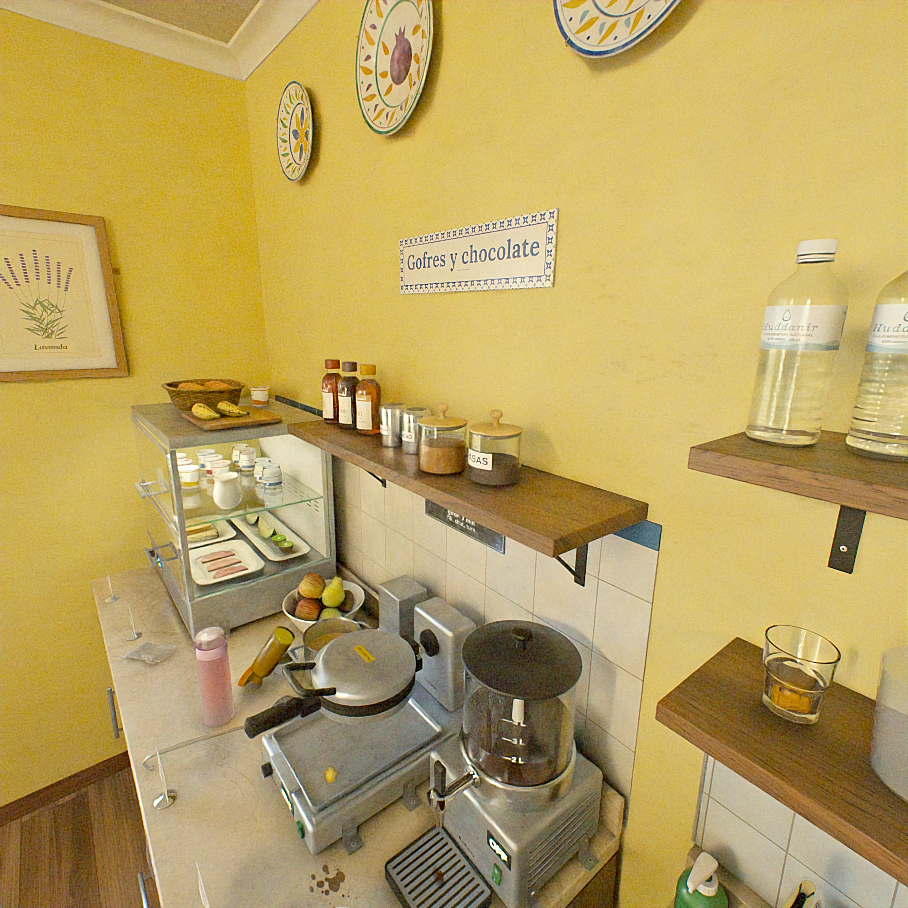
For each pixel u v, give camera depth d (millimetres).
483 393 1108
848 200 583
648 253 772
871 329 489
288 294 1858
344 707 950
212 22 1644
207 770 1077
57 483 1772
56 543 1806
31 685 1850
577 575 950
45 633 1842
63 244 1650
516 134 935
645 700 896
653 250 765
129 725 1193
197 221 1872
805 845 716
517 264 969
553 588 1022
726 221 682
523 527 727
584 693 999
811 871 716
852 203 580
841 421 616
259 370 2115
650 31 686
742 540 726
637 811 947
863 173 570
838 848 685
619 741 948
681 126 710
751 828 773
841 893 691
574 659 861
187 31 1693
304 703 971
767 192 642
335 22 1349
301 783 968
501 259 1000
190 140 1811
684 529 791
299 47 1519
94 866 1746
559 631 1027
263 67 1732
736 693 637
